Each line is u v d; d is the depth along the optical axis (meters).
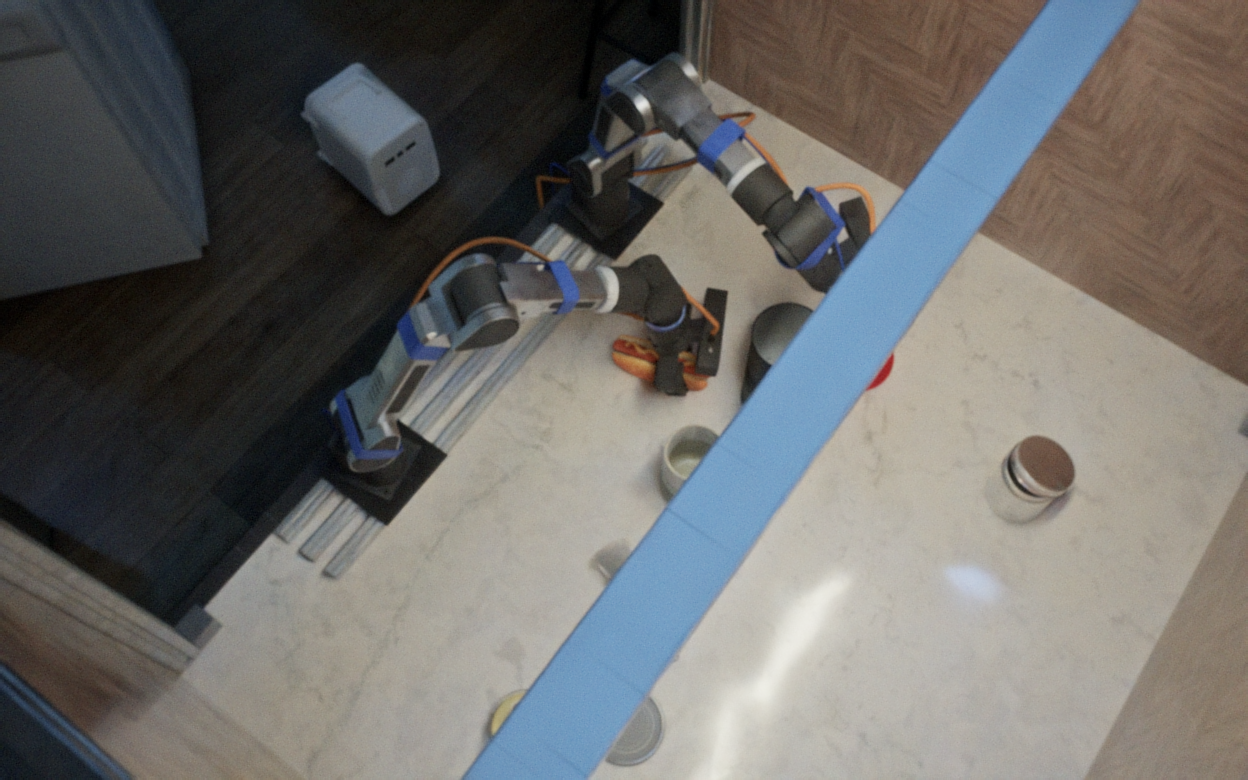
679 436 1.553
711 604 0.439
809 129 1.884
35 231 2.347
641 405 1.687
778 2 1.697
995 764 1.478
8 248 2.372
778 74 1.825
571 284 1.386
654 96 1.371
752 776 1.468
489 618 1.550
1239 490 1.630
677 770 1.470
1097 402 1.698
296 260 2.645
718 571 0.439
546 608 1.557
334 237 2.673
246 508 2.389
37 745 0.425
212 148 2.776
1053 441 1.560
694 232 1.816
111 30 2.267
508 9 2.973
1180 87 1.381
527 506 1.619
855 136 1.826
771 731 1.492
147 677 1.216
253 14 2.956
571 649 0.426
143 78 2.423
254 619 1.546
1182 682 1.335
